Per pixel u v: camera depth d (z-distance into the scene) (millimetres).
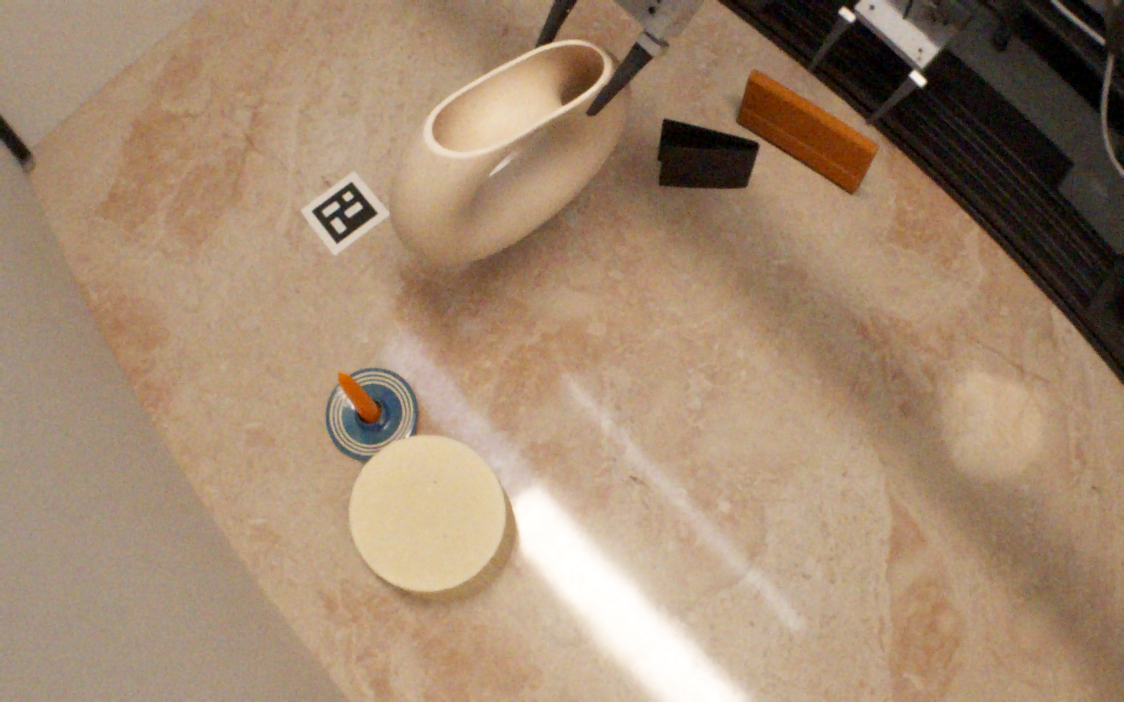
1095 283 902
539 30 1079
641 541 846
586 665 801
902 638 801
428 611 821
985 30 2001
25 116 982
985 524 842
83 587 422
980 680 779
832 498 858
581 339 923
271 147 1019
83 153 1031
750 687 789
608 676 797
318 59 1070
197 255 966
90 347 829
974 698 772
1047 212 937
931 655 793
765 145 1012
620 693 790
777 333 924
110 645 401
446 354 918
